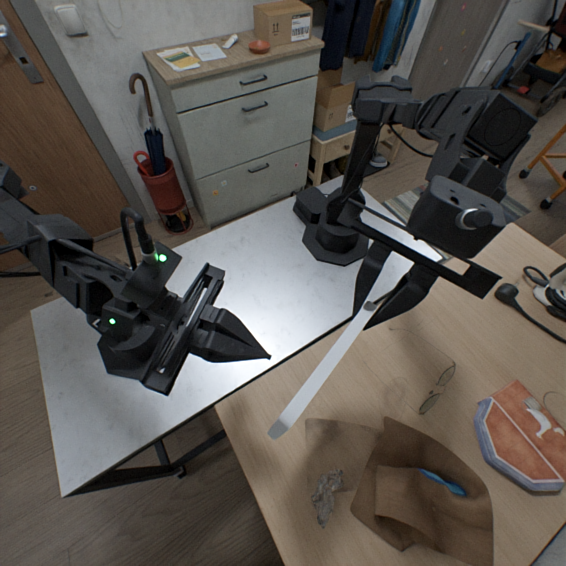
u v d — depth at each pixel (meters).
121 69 1.281
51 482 1.169
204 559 1.048
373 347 0.582
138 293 0.221
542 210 2.061
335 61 1.599
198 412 0.613
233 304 0.752
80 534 1.084
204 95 1.251
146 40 1.254
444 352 0.578
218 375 0.652
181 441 1.250
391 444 0.473
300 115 1.597
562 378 0.553
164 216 1.977
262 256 0.838
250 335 0.313
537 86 3.093
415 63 2.170
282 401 0.525
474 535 0.396
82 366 0.659
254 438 0.492
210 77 1.211
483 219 0.135
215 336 0.291
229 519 1.109
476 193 0.184
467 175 0.218
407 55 2.083
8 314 1.573
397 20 1.646
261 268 0.815
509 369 0.561
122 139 1.489
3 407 1.319
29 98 1.198
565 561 0.397
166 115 1.463
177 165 1.761
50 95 1.224
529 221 2.001
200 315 0.307
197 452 1.054
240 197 1.820
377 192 2.149
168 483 1.168
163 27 1.252
